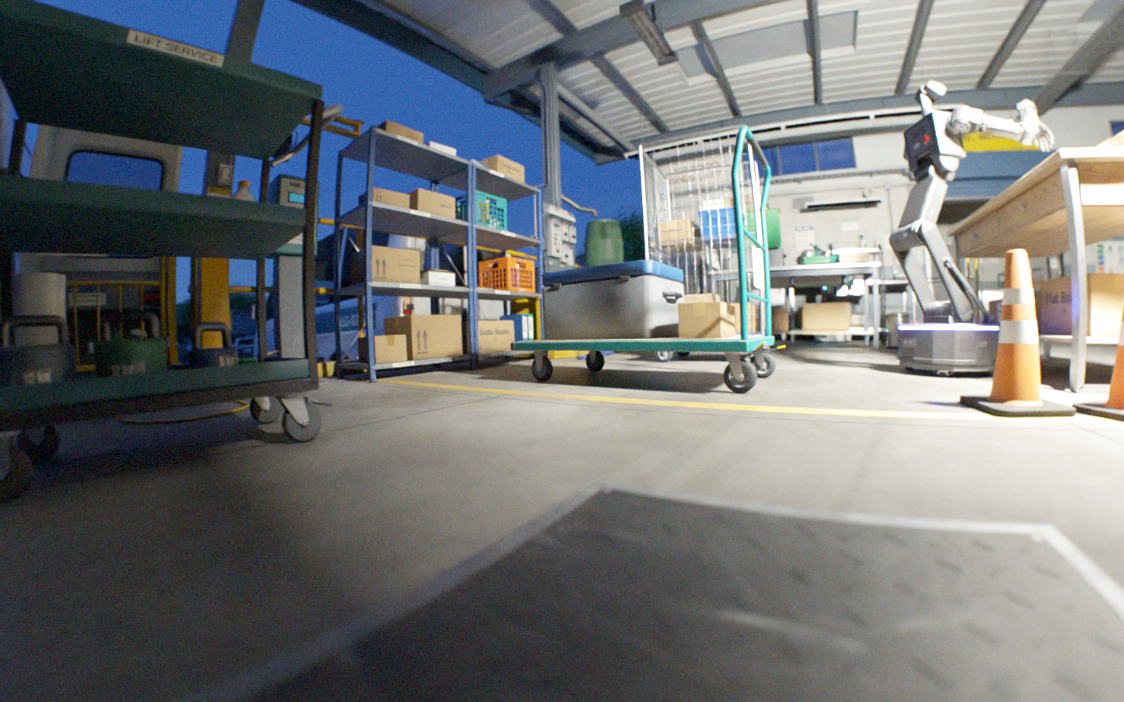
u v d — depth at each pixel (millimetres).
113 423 950
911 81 4300
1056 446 483
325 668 226
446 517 505
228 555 355
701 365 2489
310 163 798
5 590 189
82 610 206
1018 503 347
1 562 221
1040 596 198
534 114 4750
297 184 1885
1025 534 283
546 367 1926
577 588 348
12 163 458
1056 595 191
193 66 544
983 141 4057
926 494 436
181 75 555
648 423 1013
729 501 516
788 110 5635
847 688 187
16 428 346
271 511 483
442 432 979
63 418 412
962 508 376
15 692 115
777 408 1092
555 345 1806
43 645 156
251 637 241
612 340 1647
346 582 341
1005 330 778
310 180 804
